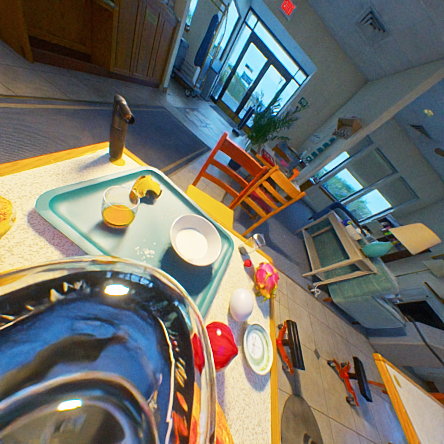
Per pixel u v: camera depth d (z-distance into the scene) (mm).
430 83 1809
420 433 548
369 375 1776
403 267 3840
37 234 245
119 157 434
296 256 2422
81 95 1562
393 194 4388
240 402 279
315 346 1514
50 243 248
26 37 1289
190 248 378
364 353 1985
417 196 4245
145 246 335
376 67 2721
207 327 280
